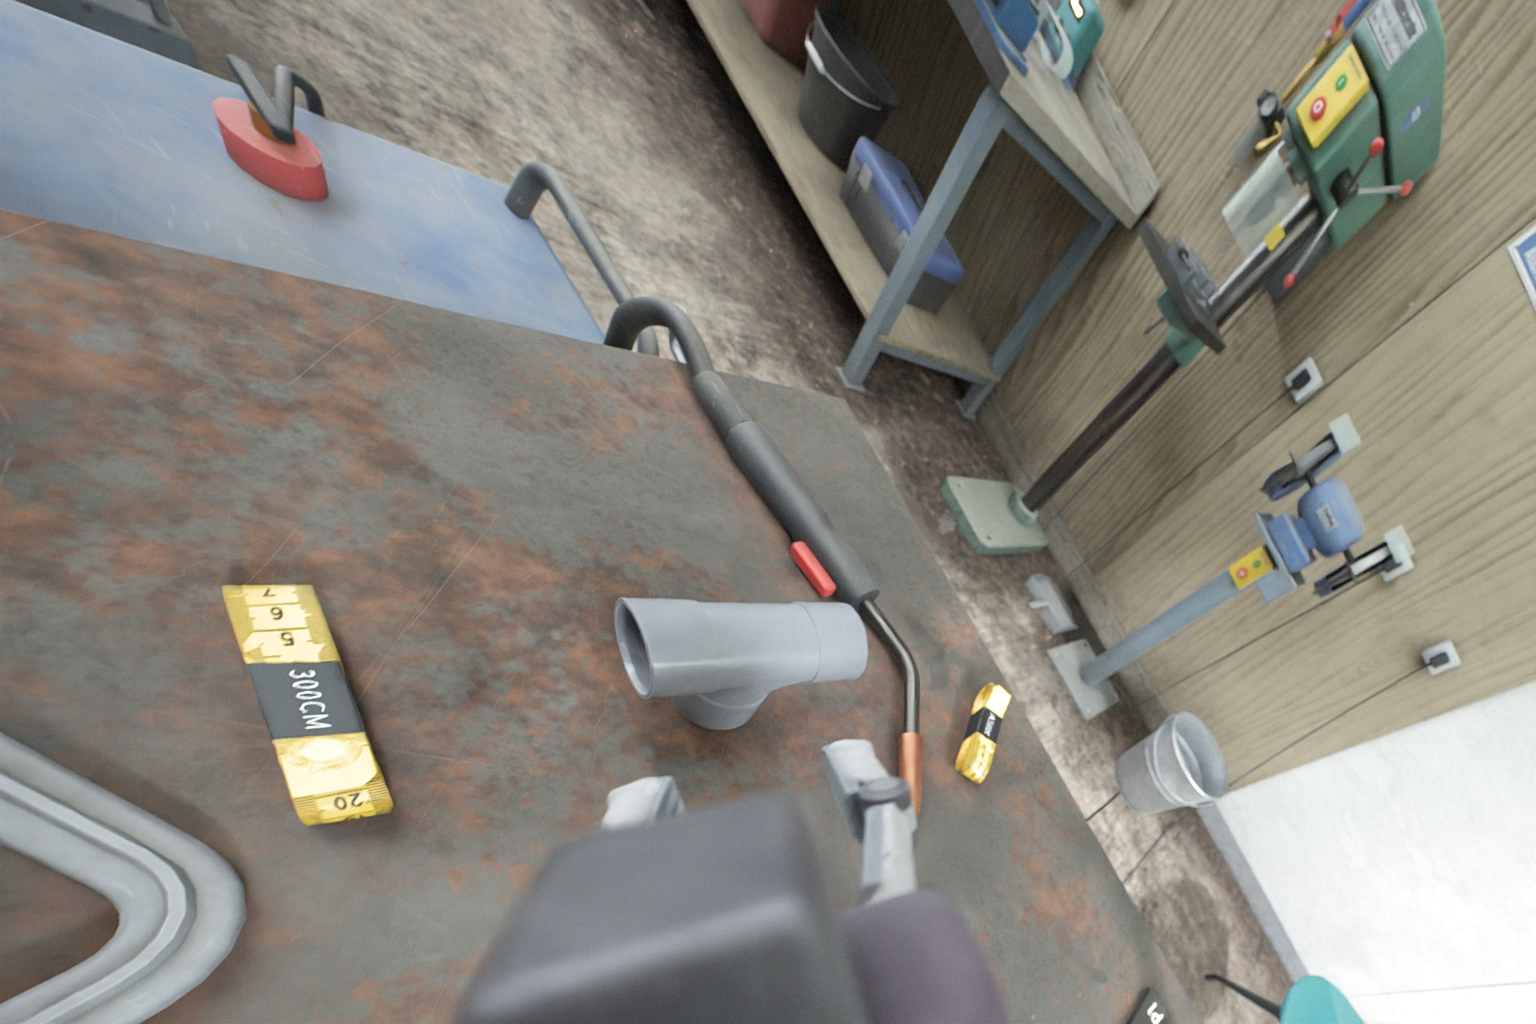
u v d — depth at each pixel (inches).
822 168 70.65
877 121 70.23
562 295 23.20
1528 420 59.36
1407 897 86.69
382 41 45.05
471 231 21.47
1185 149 65.86
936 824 15.92
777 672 11.11
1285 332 67.44
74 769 6.81
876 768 5.41
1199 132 64.61
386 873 8.29
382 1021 7.80
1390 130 46.76
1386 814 83.57
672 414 14.43
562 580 11.30
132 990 6.24
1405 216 58.44
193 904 6.68
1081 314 78.84
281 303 9.69
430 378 10.88
